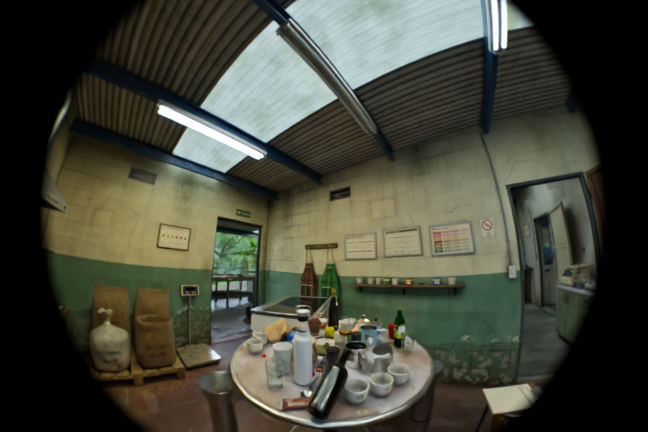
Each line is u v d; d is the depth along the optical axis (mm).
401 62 1181
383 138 2113
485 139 1665
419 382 532
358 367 689
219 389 769
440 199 1895
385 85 1413
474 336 1377
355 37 1011
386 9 799
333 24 928
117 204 1657
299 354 599
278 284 3143
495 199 1535
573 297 1125
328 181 2935
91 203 1383
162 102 1156
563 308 1297
